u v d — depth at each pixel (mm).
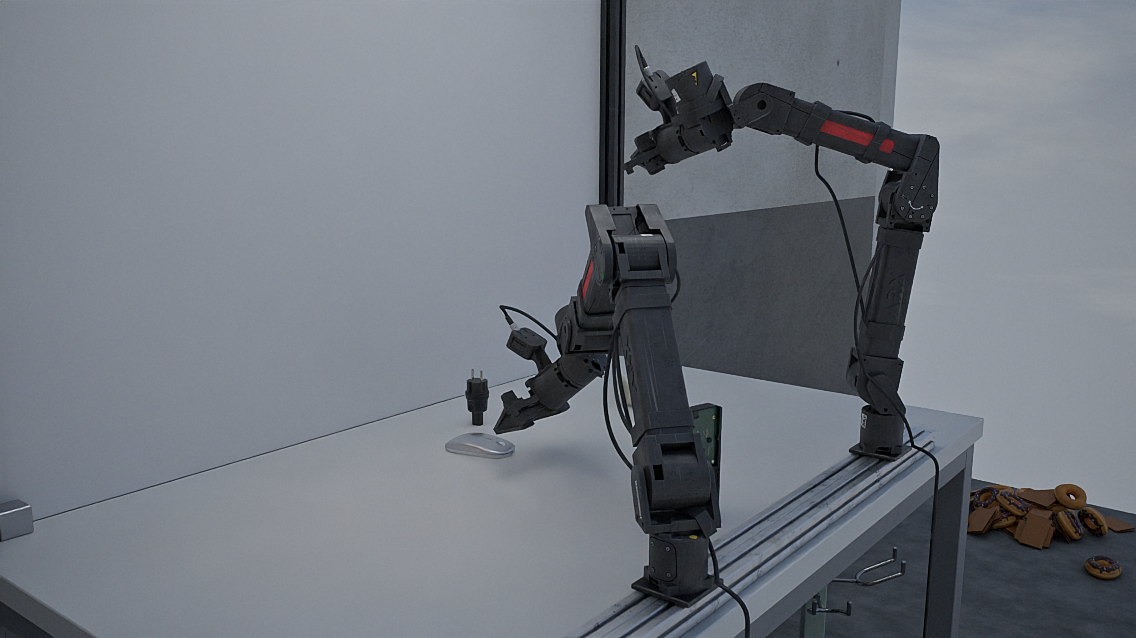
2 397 1217
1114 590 2812
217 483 1402
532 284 1996
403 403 1753
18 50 1184
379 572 1120
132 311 1336
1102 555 2943
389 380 1720
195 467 1440
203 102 1381
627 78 2246
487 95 1828
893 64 3379
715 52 2514
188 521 1265
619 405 1160
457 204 1800
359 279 1640
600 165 2121
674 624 974
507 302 1942
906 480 1435
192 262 1397
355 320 1644
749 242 2768
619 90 2092
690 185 2501
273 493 1364
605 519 1275
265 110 1461
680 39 2387
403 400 1752
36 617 1062
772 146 2801
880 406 1400
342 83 1565
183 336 1400
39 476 1264
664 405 1029
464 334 1856
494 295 1909
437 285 1785
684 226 2503
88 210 1272
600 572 1121
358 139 1603
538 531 1236
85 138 1259
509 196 1909
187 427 1422
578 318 1324
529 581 1098
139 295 1341
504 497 1351
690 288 2561
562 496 1355
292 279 1535
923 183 1338
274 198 1491
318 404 1604
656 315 1078
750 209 2750
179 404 1407
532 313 2007
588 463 1490
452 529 1242
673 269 1118
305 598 1057
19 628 1123
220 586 1085
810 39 2897
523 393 1889
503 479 1421
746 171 2707
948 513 1743
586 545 1195
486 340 1907
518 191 1928
